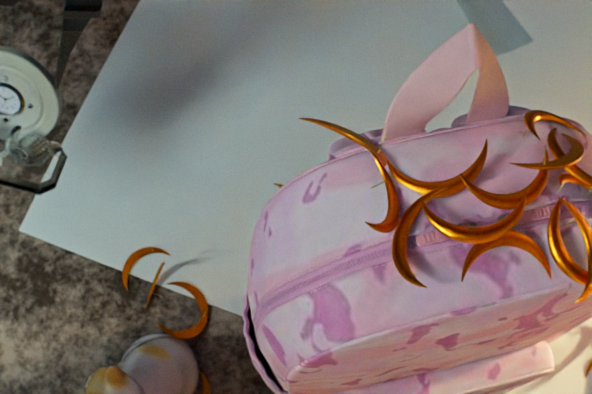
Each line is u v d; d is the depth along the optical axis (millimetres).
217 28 804
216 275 700
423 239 366
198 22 807
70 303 692
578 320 485
